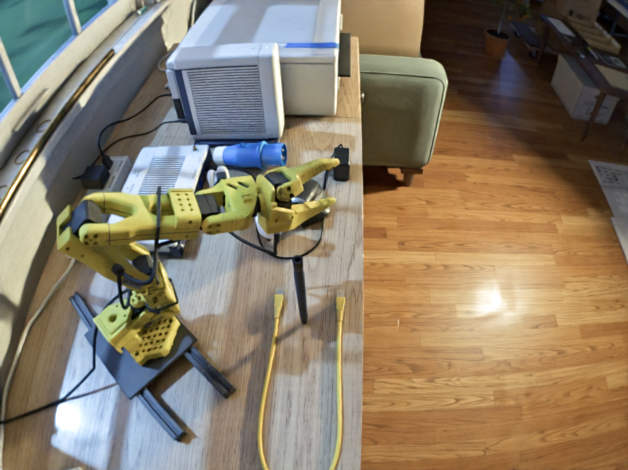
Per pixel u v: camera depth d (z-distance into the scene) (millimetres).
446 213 1705
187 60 668
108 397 502
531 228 1656
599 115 2144
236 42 799
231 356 554
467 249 1591
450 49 2651
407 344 1351
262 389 525
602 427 1093
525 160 1928
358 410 508
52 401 485
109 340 461
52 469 415
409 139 1514
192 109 757
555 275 1506
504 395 1217
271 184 459
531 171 1879
